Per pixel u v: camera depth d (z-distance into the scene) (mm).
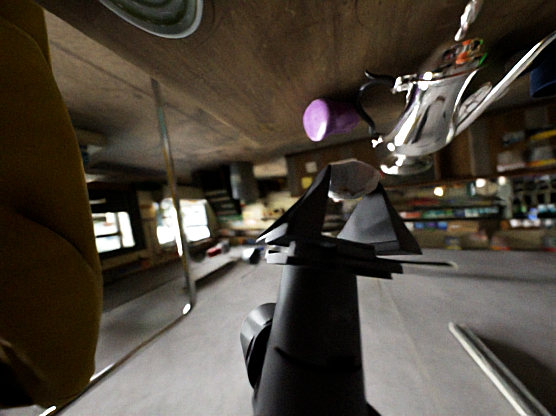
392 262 98
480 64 178
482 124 1579
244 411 943
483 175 1609
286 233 76
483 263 2506
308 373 69
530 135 1445
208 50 193
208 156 2183
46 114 179
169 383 1133
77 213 190
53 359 160
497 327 1357
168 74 221
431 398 929
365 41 198
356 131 1771
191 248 4408
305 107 326
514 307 1561
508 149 1528
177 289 2507
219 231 5430
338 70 239
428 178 2984
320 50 205
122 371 1250
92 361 183
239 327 1605
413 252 99
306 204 88
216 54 199
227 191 2712
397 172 346
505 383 916
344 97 305
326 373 68
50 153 173
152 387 1116
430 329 1393
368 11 166
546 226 2533
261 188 4650
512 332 1300
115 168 2352
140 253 3455
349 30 184
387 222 112
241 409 953
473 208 2865
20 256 156
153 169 2573
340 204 3986
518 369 1037
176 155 2041
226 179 2727
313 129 327
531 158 1426
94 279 193
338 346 74
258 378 100
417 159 340
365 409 69
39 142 168
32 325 152
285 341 80
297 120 375
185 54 195
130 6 139
